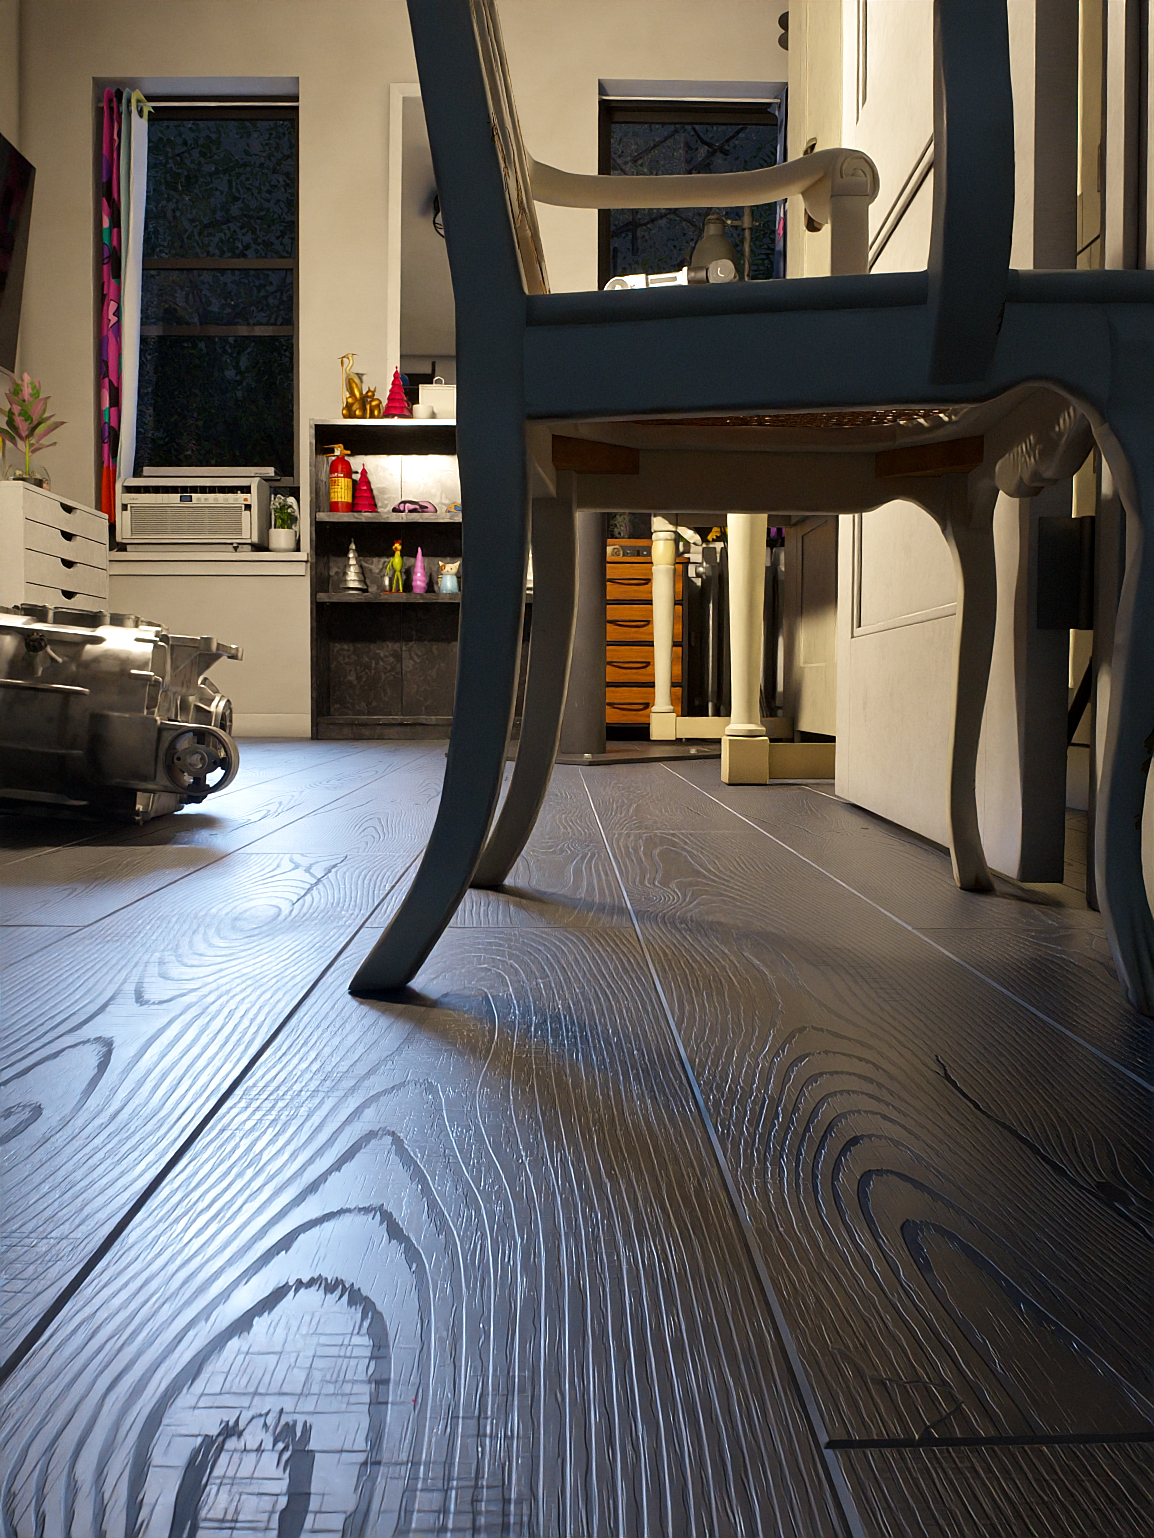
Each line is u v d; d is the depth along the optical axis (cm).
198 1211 40.7
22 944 83.3
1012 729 106.4
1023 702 103.5
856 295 65.3
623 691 426.0
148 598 460.5
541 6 450.6
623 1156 45.8
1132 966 65.9
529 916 94.8
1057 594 102.4
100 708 143.8
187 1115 49.9
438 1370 31.2
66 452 456.9
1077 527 102.0
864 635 173.9
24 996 69.1
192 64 449.6
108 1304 34.3
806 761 231.6
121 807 148.9
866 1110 50.9
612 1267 36.9
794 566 396.7
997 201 60.0
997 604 110.8
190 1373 30.9
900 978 74.5
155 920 92.3
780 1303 34.7
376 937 86.5
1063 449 77.9
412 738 433.7
